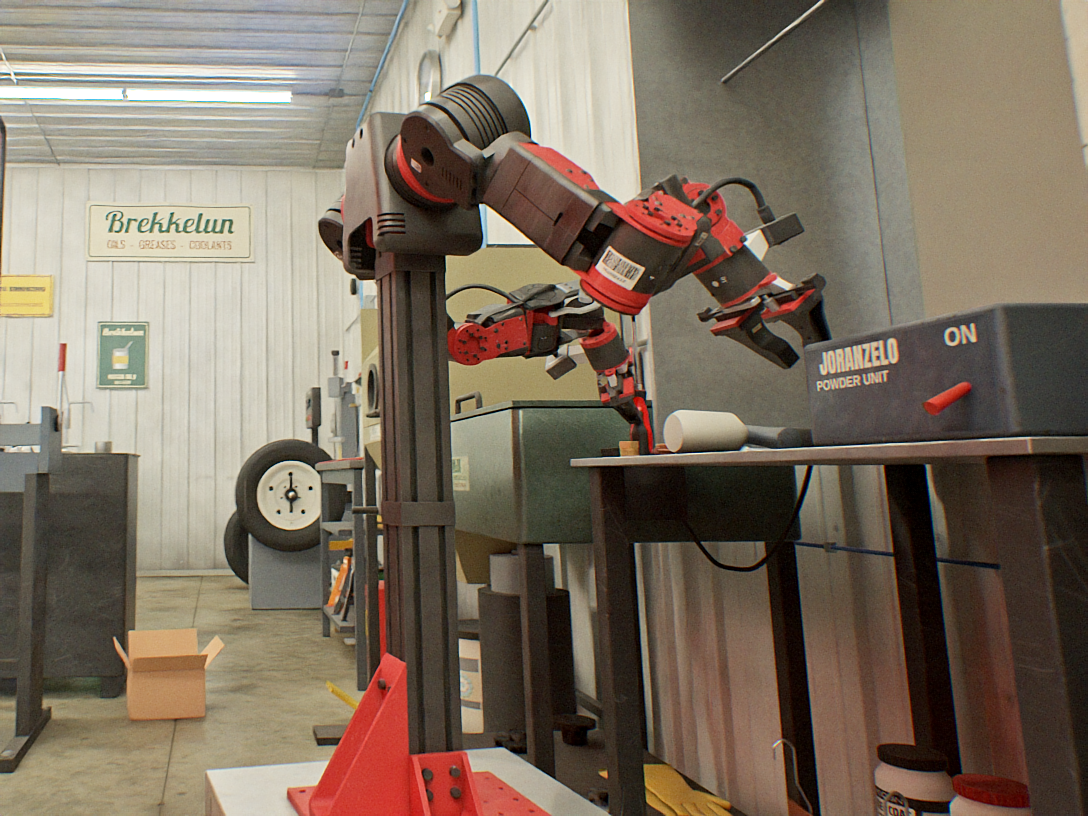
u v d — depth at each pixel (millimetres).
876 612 1536
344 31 5611
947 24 1313
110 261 7812
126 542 3424
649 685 2346
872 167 1485
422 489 942
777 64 1505
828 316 1441
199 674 3091
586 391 2416
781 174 1474
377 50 5854
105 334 7707
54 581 3377
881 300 1450
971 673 1329
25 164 7902
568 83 2903
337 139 7412
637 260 717
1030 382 631
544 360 2423
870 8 1493
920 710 1322
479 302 2438
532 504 1479
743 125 1484
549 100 3070
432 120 828
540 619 1463
